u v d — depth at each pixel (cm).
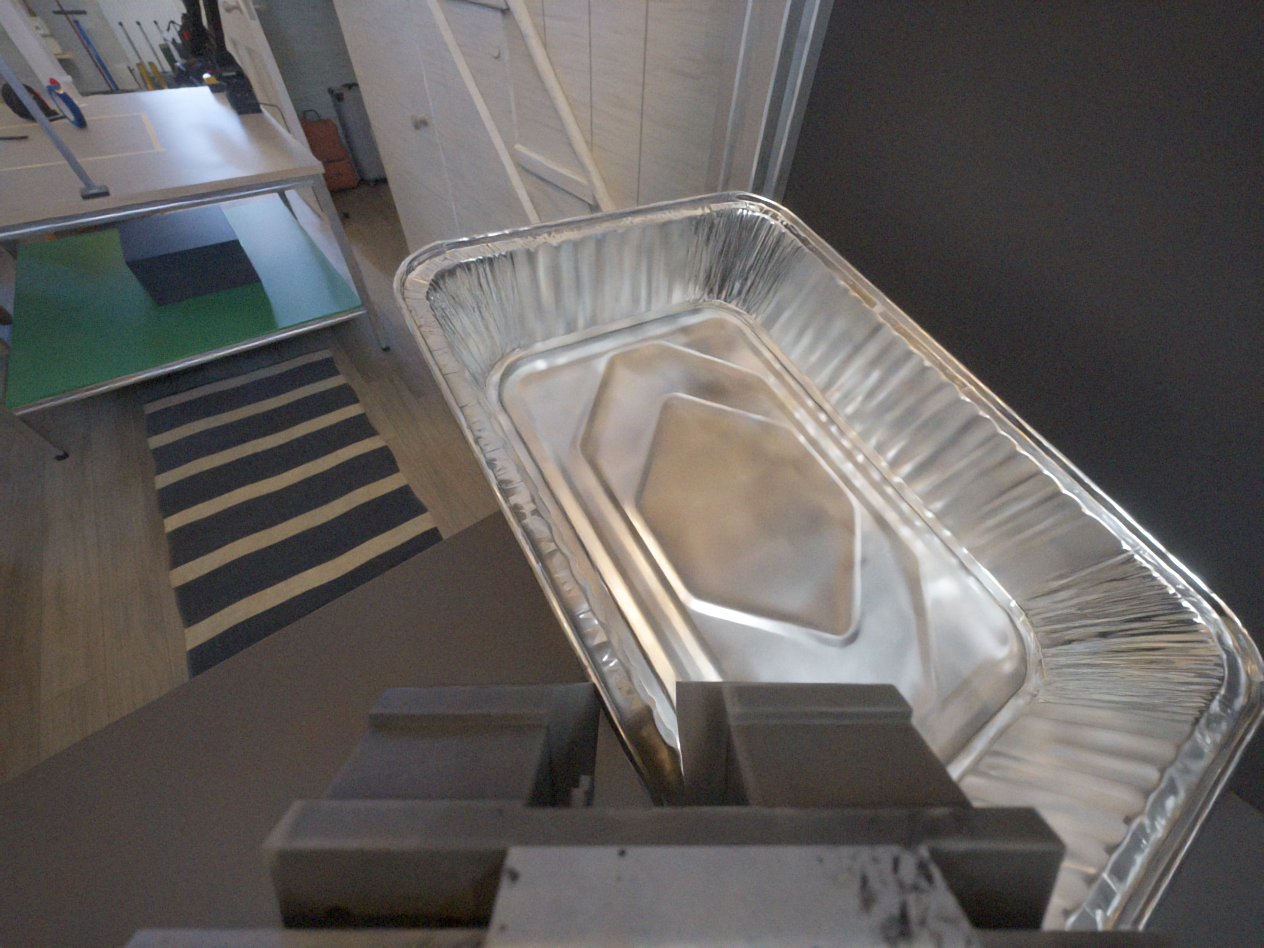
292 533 144.0
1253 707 16.8
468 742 6.2
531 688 6.9
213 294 190.2
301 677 30.3
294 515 148.3
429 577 35.2
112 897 23.3
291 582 133.4
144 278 175.7
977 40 21.9
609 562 21.0
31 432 151.2
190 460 161.7
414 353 206.9
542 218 88.4
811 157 29.9
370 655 31.3
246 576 134.1
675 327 29.7
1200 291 20.2
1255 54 16.7
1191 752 15.8
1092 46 19.4
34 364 157.6
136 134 167.7
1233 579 23.6
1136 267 21.3
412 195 135.2
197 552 138.6
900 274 29.0
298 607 128.6
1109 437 24.8
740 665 19.8
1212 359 20.8
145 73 465.3
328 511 149.8
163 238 183.3
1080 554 21.3
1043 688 21.4
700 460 24.9
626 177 66.7
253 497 152.3
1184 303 20.7
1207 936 23.7
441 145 104.6
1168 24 17.8
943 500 24.9
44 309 179.1
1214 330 20.4
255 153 158.7
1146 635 19.8
